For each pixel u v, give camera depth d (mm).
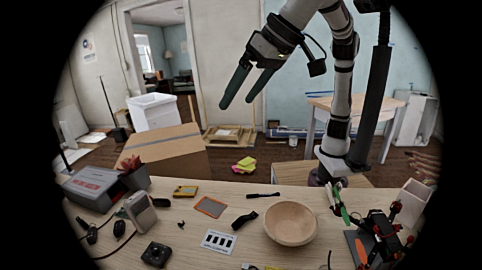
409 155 1959
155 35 5625
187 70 6218
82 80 2987
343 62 454
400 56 1989
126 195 590
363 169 553
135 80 2808
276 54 270
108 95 3047
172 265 373
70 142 2539
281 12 237
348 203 511
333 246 395
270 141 2531
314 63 249
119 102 3078
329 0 215
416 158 1876
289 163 936
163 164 1102
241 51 2389
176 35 6010
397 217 430
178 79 5927
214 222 484
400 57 1995
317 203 524
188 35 2371
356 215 468
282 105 2566
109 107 2930
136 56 2715
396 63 2040
